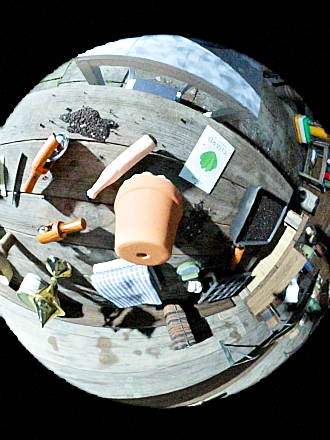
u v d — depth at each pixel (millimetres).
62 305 350
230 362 290
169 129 203
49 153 139
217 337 427
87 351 255
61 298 363
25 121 102
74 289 349
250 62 84
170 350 354
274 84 575
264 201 291
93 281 263
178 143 220
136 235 135
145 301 351
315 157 1058
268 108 805
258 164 278
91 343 291
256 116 169
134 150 183
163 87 494
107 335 348
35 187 182
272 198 295
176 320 392
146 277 271
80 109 142
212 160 247
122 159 188
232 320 522
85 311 379
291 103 716
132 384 187
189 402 82
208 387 142
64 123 146
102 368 215
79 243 273
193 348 372
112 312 422
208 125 208
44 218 220
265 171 294
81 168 200
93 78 139
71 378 119
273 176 310
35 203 197
